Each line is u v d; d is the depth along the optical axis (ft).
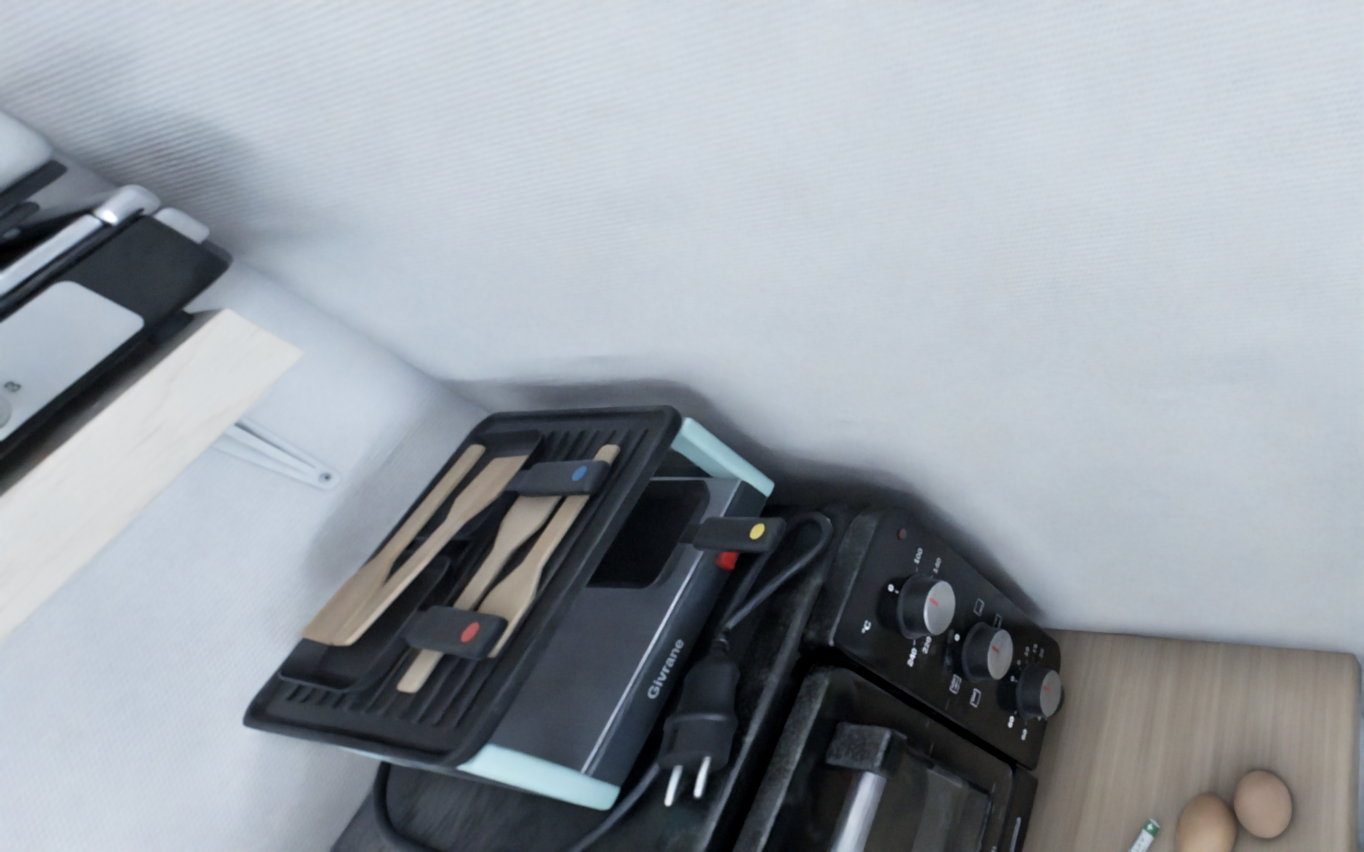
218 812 1.844
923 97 1.139
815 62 1.131
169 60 1.426
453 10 1.199
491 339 1.993
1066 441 1.780
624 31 1.161
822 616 1.783
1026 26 1.019
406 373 2.204
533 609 1.597
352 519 2.078
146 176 1.737
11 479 1.199
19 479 1.188
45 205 1.716
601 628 1.813
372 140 1.480
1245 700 2.391
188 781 1.810
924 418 1.835
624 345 1.873
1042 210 1.258
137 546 1.774
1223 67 1.006
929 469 2.028
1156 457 1.752
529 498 1.805
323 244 1.806
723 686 1.647
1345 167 1.080
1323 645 2.376
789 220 1.404
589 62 1.221
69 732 1.681
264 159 1.599
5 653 1.624
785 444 2.095
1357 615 2.164
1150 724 2.444
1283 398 1.497
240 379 1.378
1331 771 2.198
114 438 1.258
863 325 1.602
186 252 1.328
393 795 1.892
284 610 1.957
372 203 1.639
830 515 1.952
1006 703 2.262
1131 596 2.392
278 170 1.618
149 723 1.769
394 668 1.622
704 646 1.842
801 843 1.621
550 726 1.687
